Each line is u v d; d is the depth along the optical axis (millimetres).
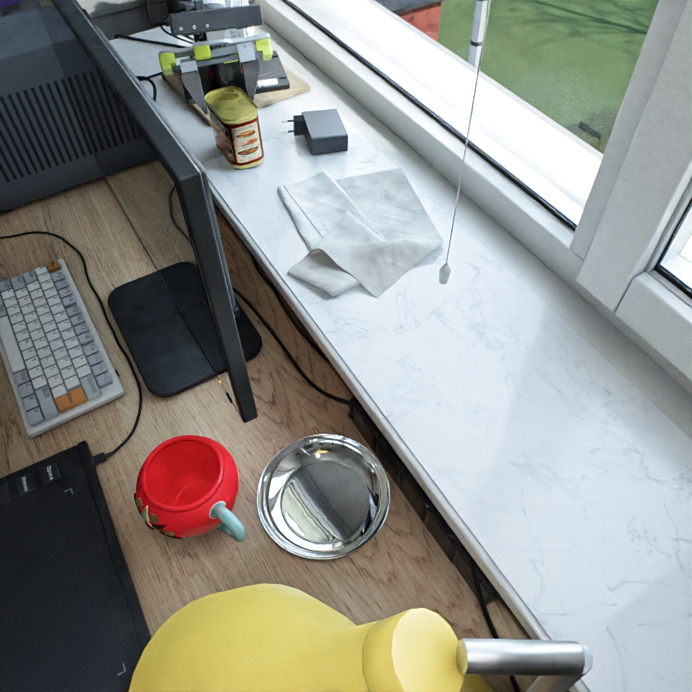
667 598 524
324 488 665
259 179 899
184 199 416
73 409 783
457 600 644
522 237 801
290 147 949
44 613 631
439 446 621
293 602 285
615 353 694
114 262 971
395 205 856
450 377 674
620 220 617
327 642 244
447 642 222
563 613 519
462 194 875
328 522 640
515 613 535
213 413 793
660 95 519
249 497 720
